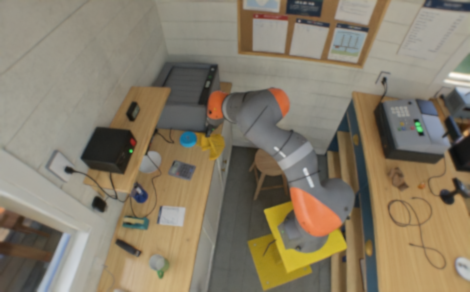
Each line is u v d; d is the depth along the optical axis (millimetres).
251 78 1813
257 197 2263
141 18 1227
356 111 1659
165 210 1267
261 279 1836
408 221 1173
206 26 1480
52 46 680
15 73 573
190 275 1082
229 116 1000
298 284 1814
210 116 1224
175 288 1045
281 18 1355
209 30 1504
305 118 2106
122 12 1038
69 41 750
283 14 1332
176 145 1510
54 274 827
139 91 1224
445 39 1243
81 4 769
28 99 623
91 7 823
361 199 1456
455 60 1337
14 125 588
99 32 908
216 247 2002
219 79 1693
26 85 610
